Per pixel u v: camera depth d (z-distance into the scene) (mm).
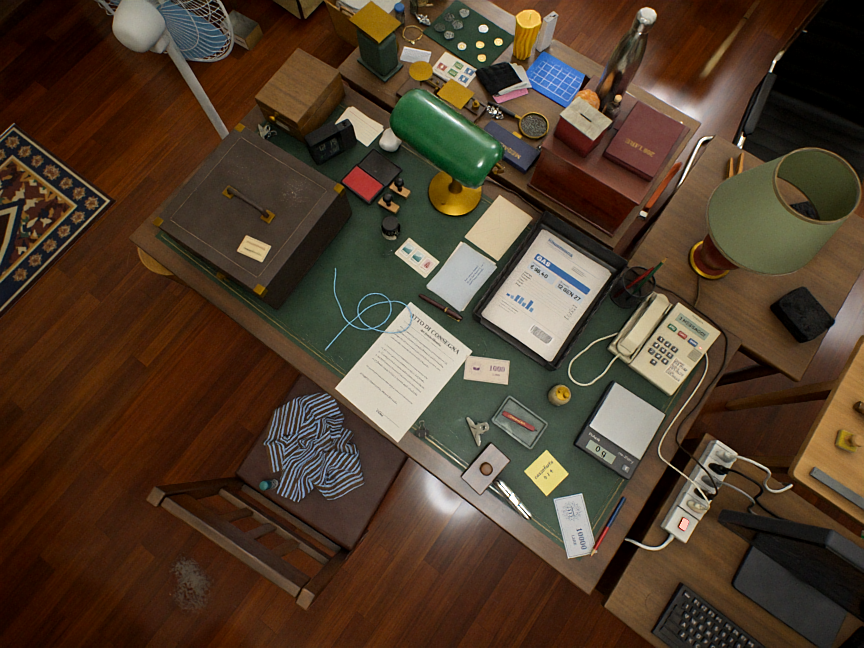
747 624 1157
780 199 1020
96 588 1848
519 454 1221
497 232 1371
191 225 1226
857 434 1263
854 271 1416
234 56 2449
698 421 1979
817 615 1146
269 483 1412
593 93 1215
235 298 1331
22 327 2107
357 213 1390
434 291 1327
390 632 1801
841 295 1399
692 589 1177
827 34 1627
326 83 1384
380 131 1455
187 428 1993
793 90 1817
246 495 1926
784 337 1370
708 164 1508
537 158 1441
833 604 1152
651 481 1202
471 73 1527
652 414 1209
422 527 1890
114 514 1913
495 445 1227
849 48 1636
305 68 1398
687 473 1244
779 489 1232
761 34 2450
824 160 1075
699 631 1140
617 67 1132
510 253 1355
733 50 2427
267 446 1514
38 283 2157
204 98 1603
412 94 1072
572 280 1323
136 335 2093
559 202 1402
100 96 2398
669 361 1242
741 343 1369
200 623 1814
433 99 1074
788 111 1843
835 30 1608
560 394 1197
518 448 1224
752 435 1963
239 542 1069
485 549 1868
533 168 1443
